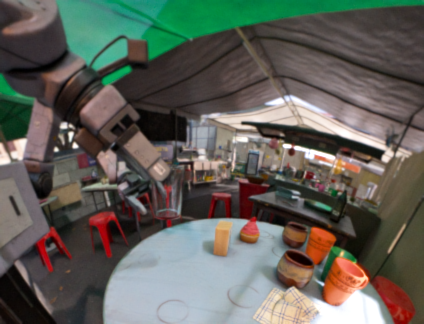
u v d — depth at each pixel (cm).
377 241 164.3
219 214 285.1
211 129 449.7
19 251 31.9
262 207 105.5
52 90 6.9
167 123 303.4
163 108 264.0
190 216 271.4
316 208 104.4
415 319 69.5
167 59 108.4
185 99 233.1
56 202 229.9
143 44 6.9
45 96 7.3
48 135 26.0
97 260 178.1
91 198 293.7
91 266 170.4
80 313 126.8
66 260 181.6
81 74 6.8
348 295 32.0
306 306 30.6
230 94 217.3
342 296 32.6
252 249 49.6
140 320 30.8
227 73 152.0
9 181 22.9
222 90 201.4
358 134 233.9
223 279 39.2
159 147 341.2
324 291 36.3
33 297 54.1
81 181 249.5
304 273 33.9
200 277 39.3
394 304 57.8
